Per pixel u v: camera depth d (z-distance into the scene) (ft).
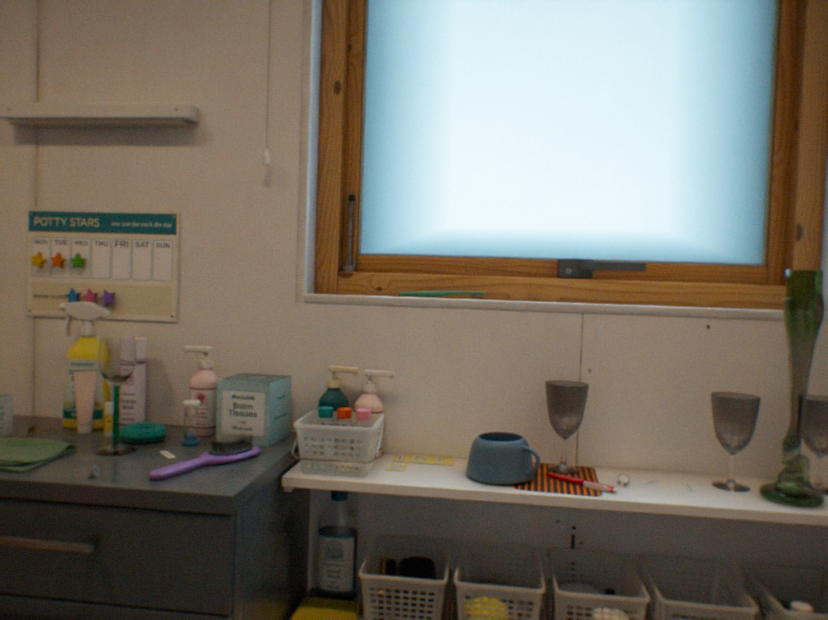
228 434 4.036
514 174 4.919
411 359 4.591
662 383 4.388
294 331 4.688
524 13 4.873
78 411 4.422
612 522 4.457
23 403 4.966
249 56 4.666
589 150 4.847
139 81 4.773
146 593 3.347
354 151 5.016
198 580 3.310
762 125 4.694
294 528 4.351
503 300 4.763
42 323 4.926
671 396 4.383
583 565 4.490
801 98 4.488
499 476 3.903
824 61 4.445
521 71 4.889
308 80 4.613
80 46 4.820
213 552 3.295
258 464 3.836
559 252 4.896
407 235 5.032
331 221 4.898
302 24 4.612
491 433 4.221
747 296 4.553
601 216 4.851
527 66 4.883
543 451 4.499
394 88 5.009
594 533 4.474
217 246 4.739
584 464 4.468
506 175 4.927
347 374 4.651
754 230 4.723
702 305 4.592
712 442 4.360
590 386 4.446
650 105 4.784
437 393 4.576
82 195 4.855
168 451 4.058
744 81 4.700
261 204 4.689
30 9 4.859
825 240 4.433
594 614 3.930
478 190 4.956
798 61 4.556
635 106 4.797
